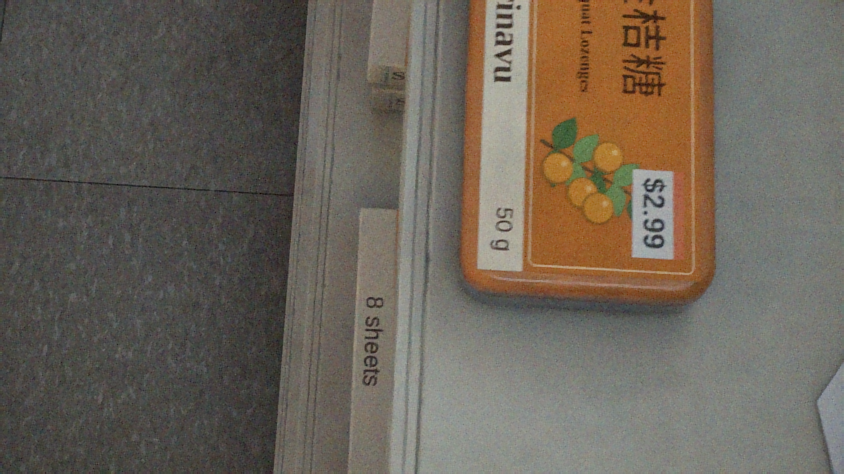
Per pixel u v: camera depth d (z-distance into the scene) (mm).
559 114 435
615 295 423
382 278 735
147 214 1626
